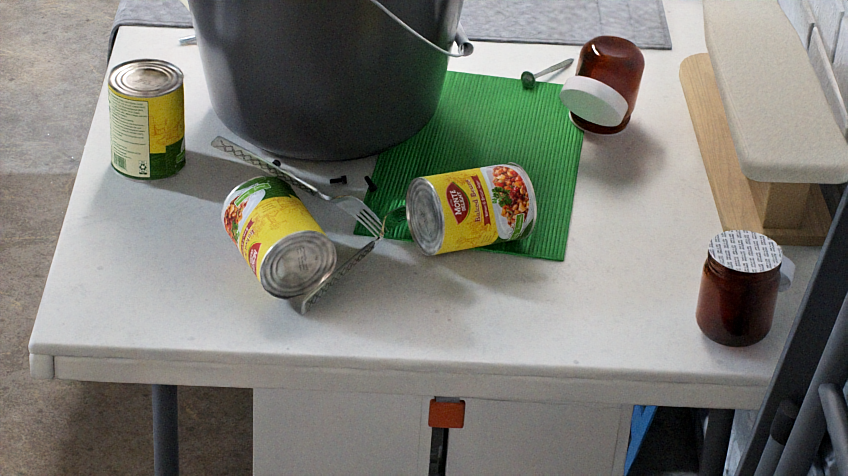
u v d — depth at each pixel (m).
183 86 1.901
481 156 1.991
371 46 1.856
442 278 1.812
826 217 1.908
